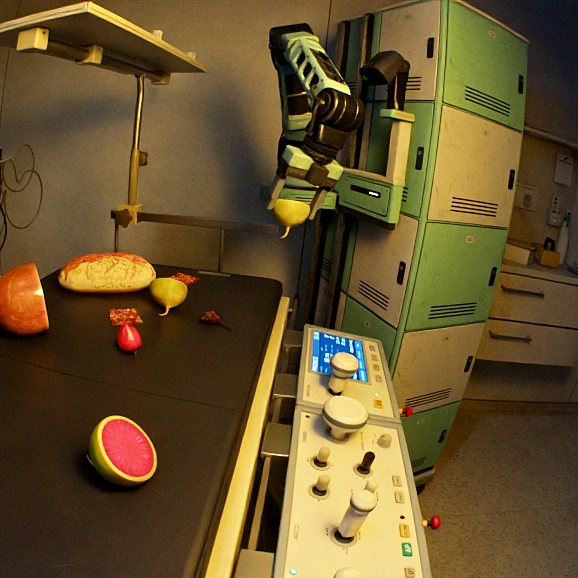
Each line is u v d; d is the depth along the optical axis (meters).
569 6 1.375
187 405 0.578
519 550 1.176
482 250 1.119
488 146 1.000
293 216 0.825
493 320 1.582
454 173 0.985
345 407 0.642
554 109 1.594
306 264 2.000
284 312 1.087
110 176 1.939
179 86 1.770
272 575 0.392
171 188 1.936
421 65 0.924
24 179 1.978
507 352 1.622
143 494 0.406
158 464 0.456
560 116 1.600
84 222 2.030
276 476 0.617
